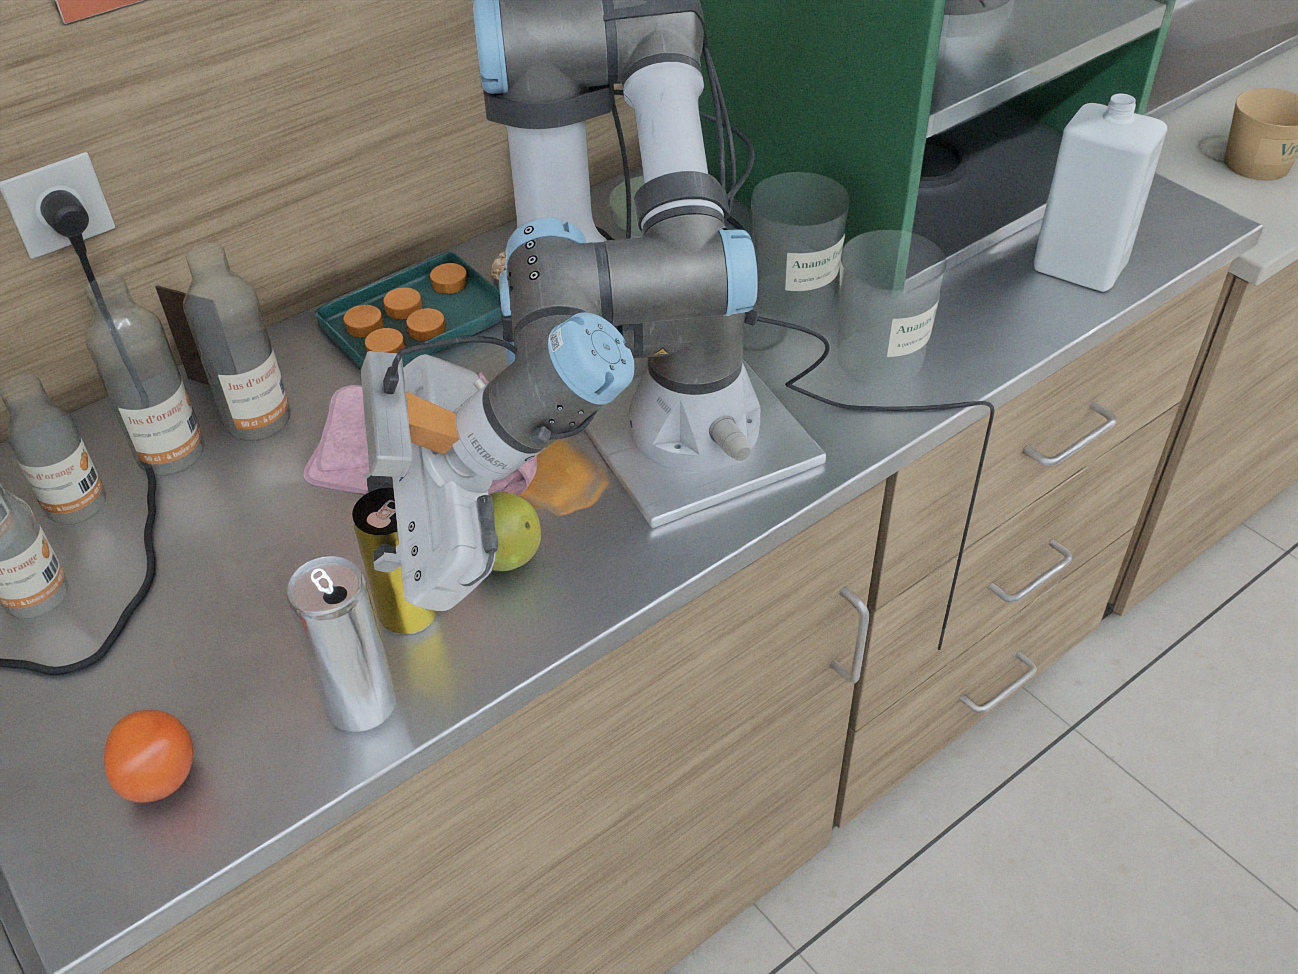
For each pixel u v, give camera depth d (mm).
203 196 1282
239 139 1272
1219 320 1682
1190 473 1898
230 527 1199
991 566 1608
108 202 1223
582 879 1373
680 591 1135
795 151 1435
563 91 996
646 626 1132
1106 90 1548
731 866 1624
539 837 1259
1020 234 1505
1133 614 2214
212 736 1033
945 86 1314
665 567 1150
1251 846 1898
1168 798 1958
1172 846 1901
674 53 972
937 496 1394
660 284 922
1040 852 1900
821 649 1428
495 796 1163
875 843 1917
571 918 1411
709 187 947
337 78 1302
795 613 1337
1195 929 1810
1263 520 2362
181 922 975
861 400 1303
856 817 1949
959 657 1720
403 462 872
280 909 1049
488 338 882
